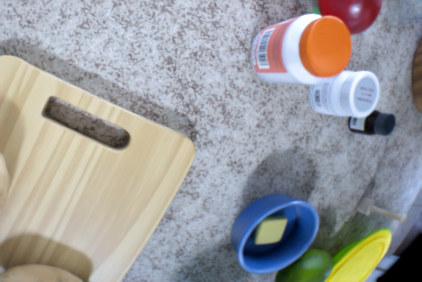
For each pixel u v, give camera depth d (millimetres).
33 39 327
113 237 276
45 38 327
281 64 258
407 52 331
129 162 291
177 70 325
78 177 287
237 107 319
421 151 303
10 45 325
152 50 328
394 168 301
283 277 241
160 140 295
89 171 288
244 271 281
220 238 291
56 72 322
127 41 329
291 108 319
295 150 310
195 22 333
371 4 265
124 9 334
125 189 286
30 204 280
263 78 314
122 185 286
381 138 310
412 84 318
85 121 314
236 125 315
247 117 317
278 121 316
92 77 322
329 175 304
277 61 264
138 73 323
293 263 250
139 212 281
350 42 226
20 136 293
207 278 280
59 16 331
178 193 302
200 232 293
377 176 300
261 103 320
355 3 270
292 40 247
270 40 282
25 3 333
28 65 305
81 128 313
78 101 300
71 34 329
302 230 269
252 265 251
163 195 285
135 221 279
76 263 268
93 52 326
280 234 273
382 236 239
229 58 327
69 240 274
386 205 290
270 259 262
